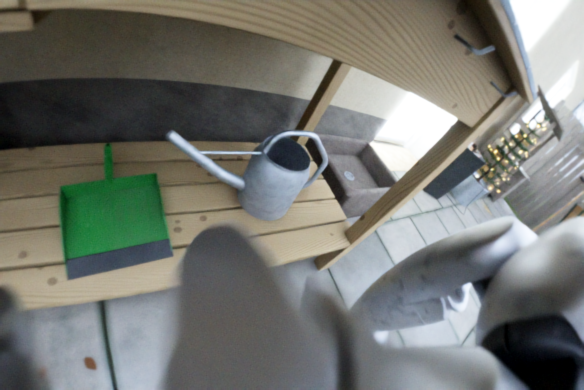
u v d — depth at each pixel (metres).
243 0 0.125
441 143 0.486
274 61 0.780
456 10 0.174
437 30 0.192
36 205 0.402
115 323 0.524
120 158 0.586
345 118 1.188
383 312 0.336
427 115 1.889
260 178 0.573
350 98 1.077
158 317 0.590
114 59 0.537
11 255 0.321
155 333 0.561
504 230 0.202
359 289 0.949
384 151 1.881
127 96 0.652
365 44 0.187
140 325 0.554
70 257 0.389
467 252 0.224
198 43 0.620
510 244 0.191
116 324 0.524
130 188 0.548
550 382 0.066
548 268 0.100
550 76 1.598
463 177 1.581
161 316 0.595
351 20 0.163
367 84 1.034
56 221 0.413
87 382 0.404
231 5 0.125
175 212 0.576
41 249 0.365
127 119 0.717
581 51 1.366
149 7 0.105
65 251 0.387
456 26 0.192
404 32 0.186
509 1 0.131
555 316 0.080
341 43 0.180
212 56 0.676
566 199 2.361
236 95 0.842
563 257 0.095
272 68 0.802
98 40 0.469
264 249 0.623
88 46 0.466
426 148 2.043
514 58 0.208
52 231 0.397
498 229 0.211
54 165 0.476
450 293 0.241
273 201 0.614
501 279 0.142
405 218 1.417
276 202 0.618
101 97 0.606
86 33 0.436
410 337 0.900
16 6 0.061
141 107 0.709
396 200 0.608
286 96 0.937
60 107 0.550
